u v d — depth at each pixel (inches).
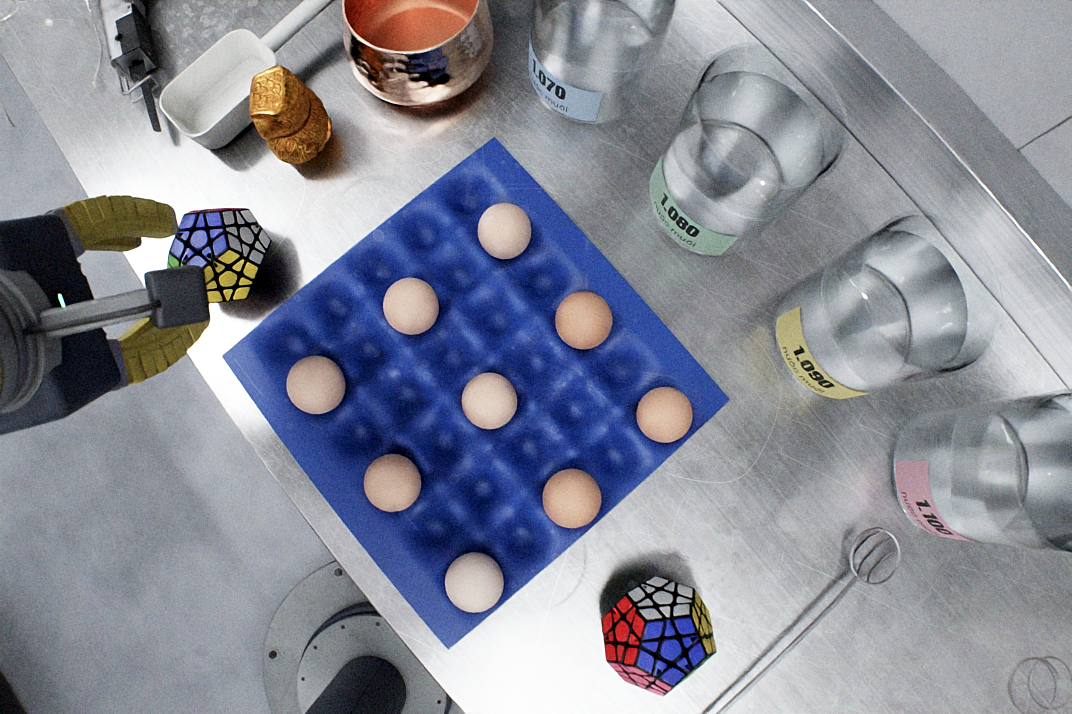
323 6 21.04
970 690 18.64
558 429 19.22
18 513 52.62
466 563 17.17
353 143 21.72
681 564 19.34
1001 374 20.76
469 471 18.96
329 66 22.31
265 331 19.46
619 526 19.53
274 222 21.11
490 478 19.37
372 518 18.36
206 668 50.73
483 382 17.97
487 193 20.72
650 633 16.18
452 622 17.85
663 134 22.08
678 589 17.44
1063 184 18.52
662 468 19.90
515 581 18.18
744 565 19.36
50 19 22.63
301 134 19.67
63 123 21.73
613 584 19.18
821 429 20.24
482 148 20.64
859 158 22.18
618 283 19.89
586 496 17.31
